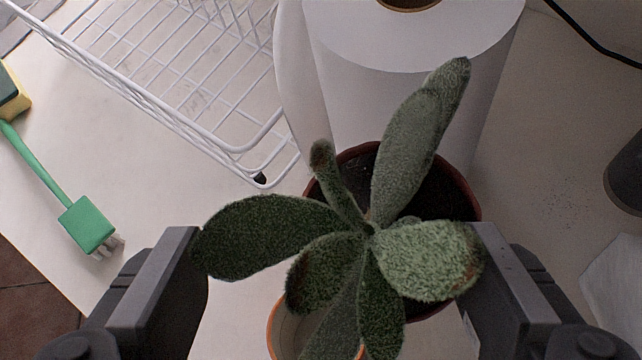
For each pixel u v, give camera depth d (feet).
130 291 0.281
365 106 0.912
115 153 1.921
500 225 1.575
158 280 0.290
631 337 1.354
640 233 1.501
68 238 1.793
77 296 1.692
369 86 0.843
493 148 1.691
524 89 1.769
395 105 0.873
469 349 1.436
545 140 1.675
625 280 1.439
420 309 0.426
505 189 1.623
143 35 2.166
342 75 0.866
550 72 1.783
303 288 0.280
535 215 1.572
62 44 1.769
